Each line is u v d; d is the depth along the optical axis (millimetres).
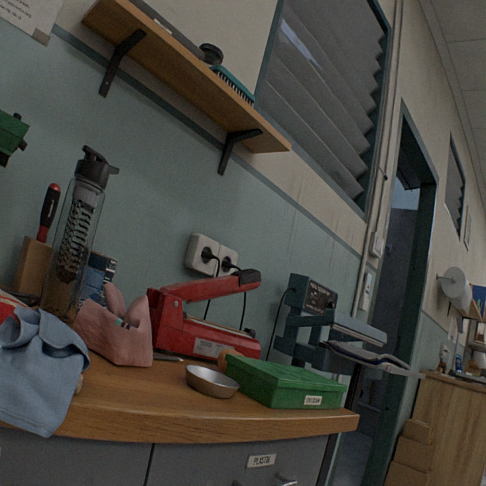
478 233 4381
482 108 2990
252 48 1098
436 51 2542
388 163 1838
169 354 708
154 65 820
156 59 793
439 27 2413
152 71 849
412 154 2387
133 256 875
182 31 912
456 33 2385
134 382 436
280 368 683
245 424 463
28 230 687
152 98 872
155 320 689
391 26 1858
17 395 253
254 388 588
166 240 939
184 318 745
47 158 703
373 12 1768
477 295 3824
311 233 1394
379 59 1842
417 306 2515
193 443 443
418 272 2572
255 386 588
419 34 2224
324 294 1237
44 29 659
